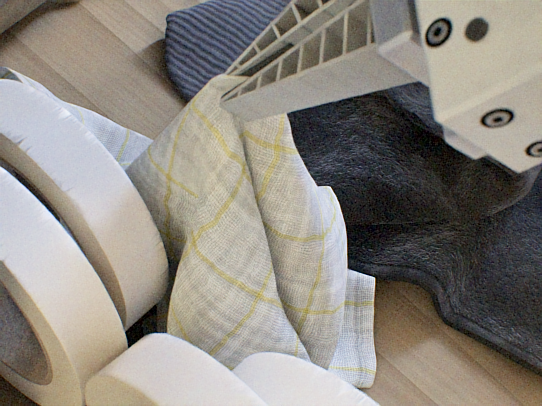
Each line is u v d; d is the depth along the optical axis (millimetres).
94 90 500
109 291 357
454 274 441
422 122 471
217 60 513
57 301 317
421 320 444
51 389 361
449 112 227
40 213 320
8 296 401
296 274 368
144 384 295
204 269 341
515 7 222
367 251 456
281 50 301
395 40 254
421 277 433
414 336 438
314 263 367
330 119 493
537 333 442
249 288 348
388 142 477
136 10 539
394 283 454
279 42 299
